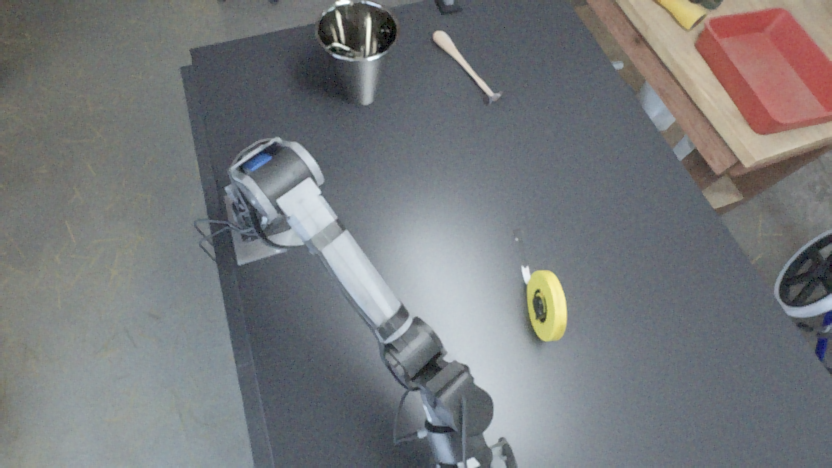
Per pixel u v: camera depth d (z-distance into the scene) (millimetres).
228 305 848
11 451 1475
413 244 913
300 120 1031
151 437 1509
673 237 943
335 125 1029
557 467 753
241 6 2375
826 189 2038
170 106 2084
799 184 2044
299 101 1054
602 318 864
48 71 2141
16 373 1575
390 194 959
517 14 1206
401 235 920
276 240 895
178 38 2262
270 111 1038
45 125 2012
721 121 1094
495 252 913
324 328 835
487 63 1128
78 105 2065
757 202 1994
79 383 1570
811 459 774
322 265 525
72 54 2191
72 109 2055
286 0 2407
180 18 2320
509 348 833
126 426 1520
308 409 775
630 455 765
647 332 856
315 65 1102
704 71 1149
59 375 1578
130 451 1489
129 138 2001
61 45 2212
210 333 1660
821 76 1105
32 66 2150
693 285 900
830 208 1996
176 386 1579
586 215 957
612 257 919
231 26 2312
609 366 827
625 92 1106
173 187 1908
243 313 840
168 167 1947
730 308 883
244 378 795
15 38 2219
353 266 545
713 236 948
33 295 1692
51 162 1934
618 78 1124
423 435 603
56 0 2338
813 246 1763
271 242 547
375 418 774
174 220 1844
